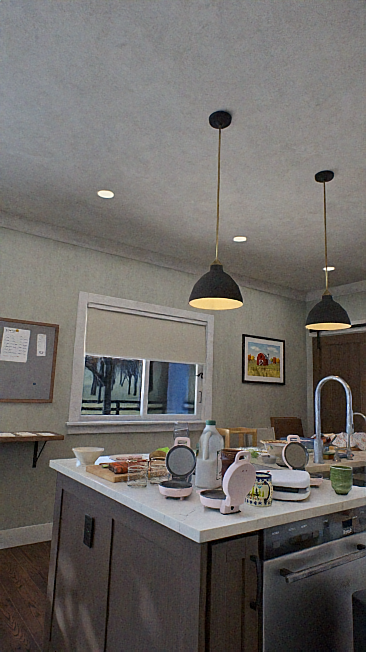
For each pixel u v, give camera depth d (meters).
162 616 1.245
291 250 4.190
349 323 2.487
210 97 2.066
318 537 1.422
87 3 1.586
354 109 2.112
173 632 1.194
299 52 1.775
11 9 1.624
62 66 1.903
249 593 1.215
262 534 1.280
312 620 1.358
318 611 1.380
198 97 2.069
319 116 2.175
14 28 1.710
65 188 3.067
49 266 3.777
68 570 1.824
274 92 2.015
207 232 3.804
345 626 1.451
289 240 3.923
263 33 1.688
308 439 3.057
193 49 1.780
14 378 3.473
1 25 1.698
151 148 2.519
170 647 1.196
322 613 1.390
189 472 1.528
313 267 4.712
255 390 5.137
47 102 2.147
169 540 1.253
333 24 1.636
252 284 5.294
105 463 1.878
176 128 2.319
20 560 3.058
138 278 4.324
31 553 3.194
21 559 3.076
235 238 3.916
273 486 1.462
